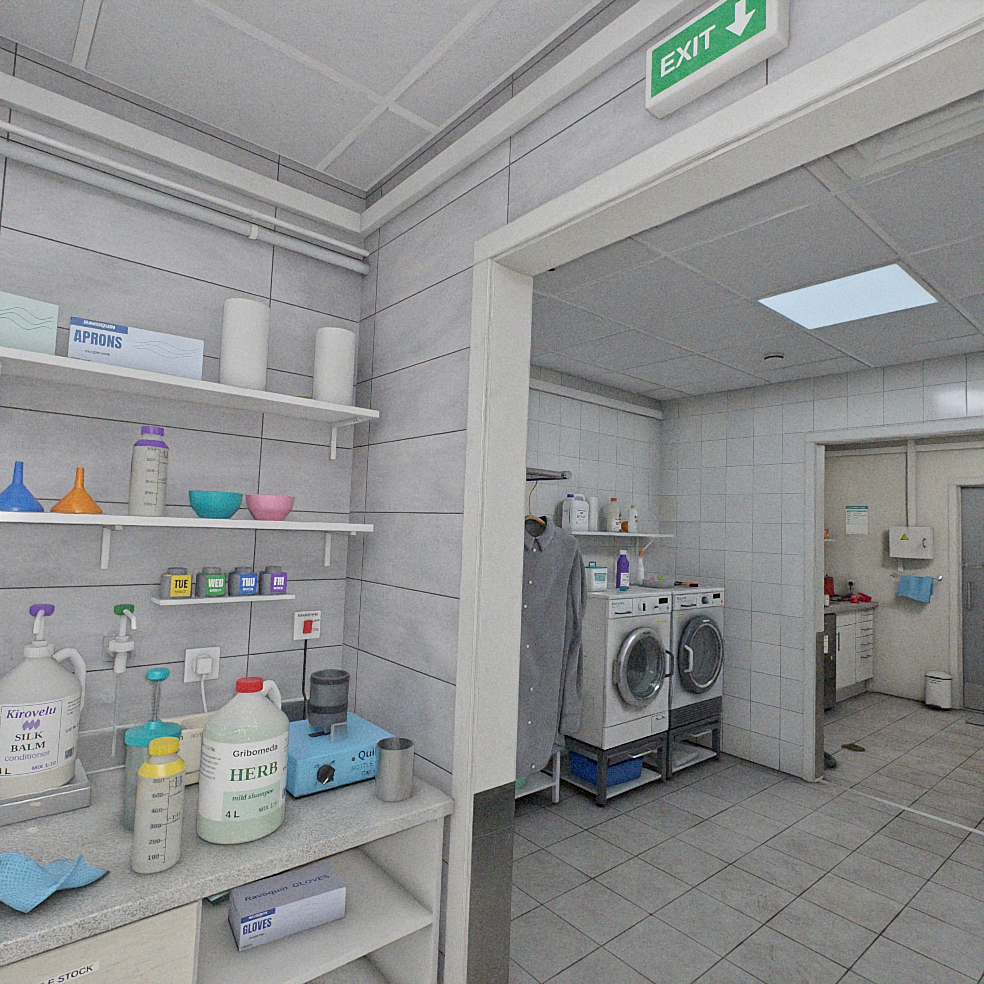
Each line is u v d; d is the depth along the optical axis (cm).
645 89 111.4
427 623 152.4
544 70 133.1
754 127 93.3
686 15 105.7
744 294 264.4
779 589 403.8
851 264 231.8
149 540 153.0
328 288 185.7
